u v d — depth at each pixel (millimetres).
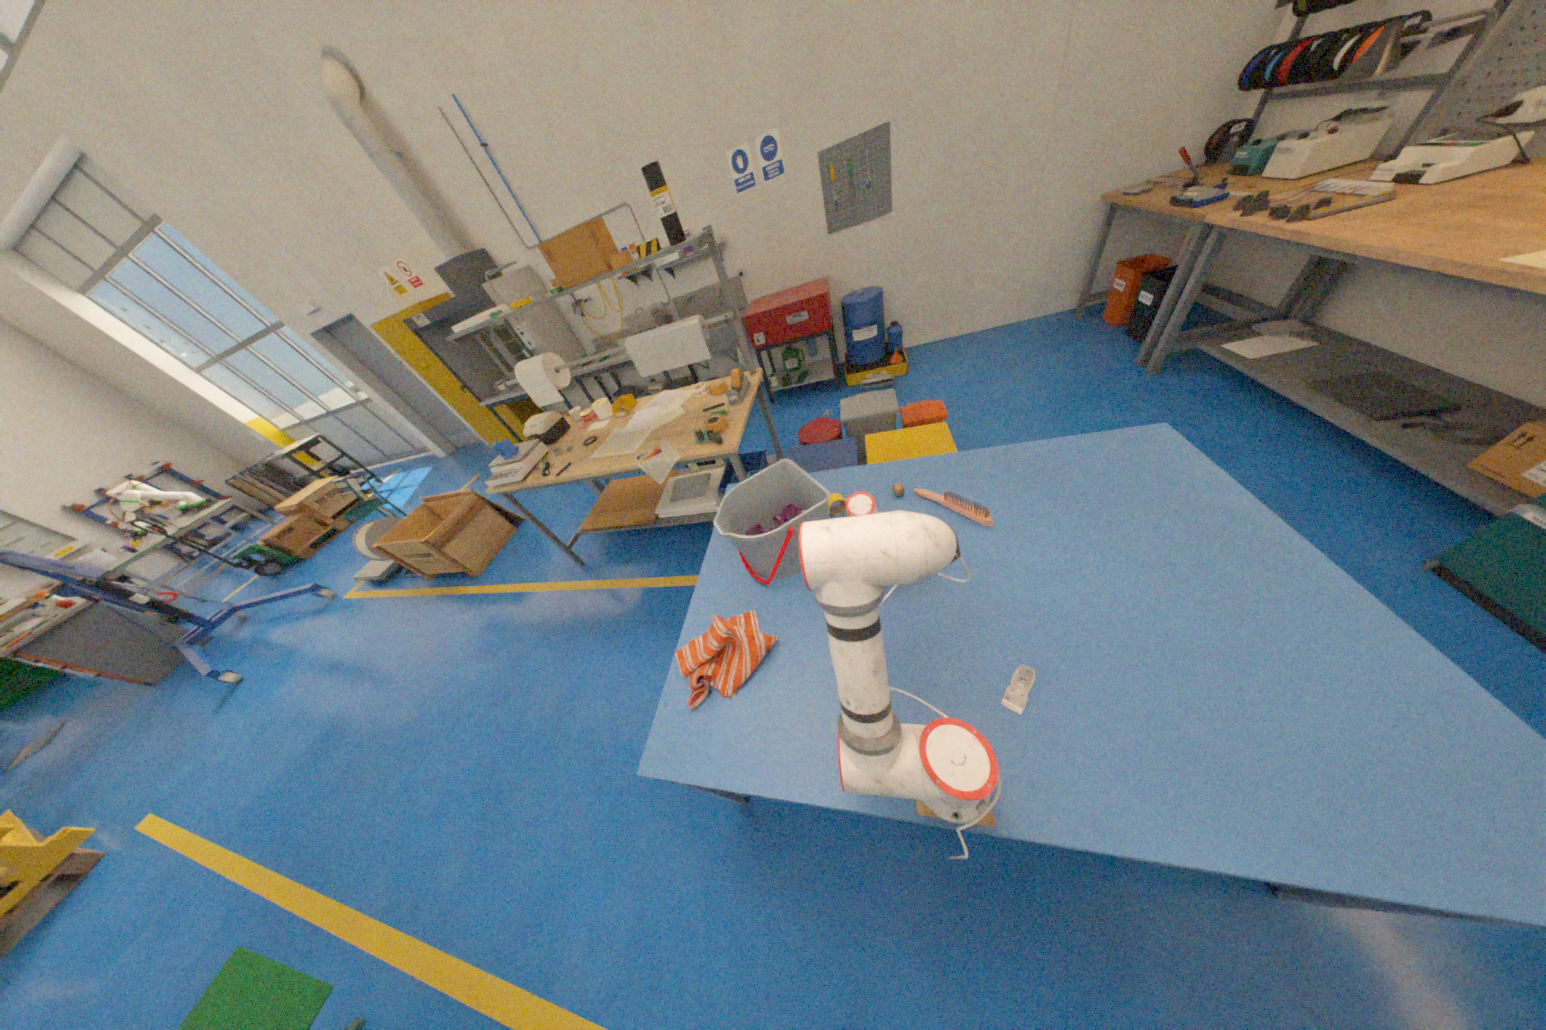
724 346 3652
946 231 3058
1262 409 1976
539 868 1497
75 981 1761
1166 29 2202
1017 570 987
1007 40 2317
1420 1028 782
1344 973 848
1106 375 2553
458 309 3415
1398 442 1473
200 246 4155
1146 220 2827
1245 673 705
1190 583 840
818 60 2491
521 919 1396
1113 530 984
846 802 753
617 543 2932
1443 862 508
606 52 2610
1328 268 1953
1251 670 705
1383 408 1565
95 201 4228
